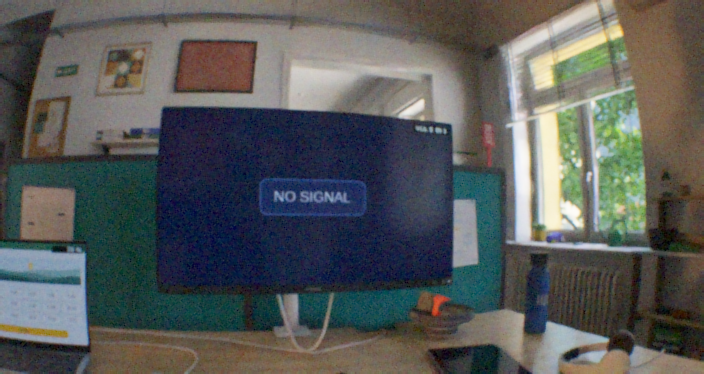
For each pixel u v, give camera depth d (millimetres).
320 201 751
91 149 2900
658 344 1690
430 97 3936
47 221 816
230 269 698
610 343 645
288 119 735
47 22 3164
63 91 2776
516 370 659
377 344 894
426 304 977
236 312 984
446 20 4002
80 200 855
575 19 2677
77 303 626
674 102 1787
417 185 812
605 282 2353
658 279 1919
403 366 744
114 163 888
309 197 745
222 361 731
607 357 543
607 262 2445
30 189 795
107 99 2942
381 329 1104
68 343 586
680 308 1746
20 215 783
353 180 771
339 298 1069
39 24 3118
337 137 763
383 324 1106
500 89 3727
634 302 1804
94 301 860
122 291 889
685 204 1768
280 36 3449
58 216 829
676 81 1737
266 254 719
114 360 637
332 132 760
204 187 686
